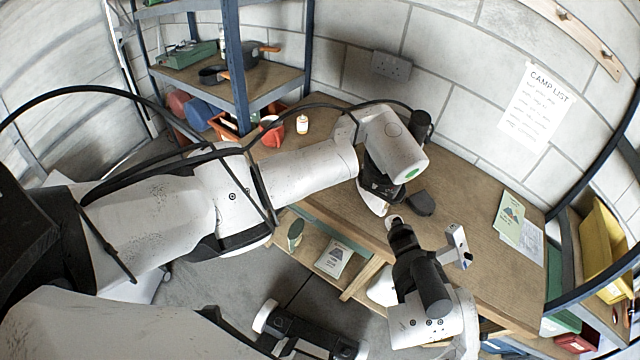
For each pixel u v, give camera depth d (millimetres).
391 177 318
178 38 1447
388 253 536
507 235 554
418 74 716
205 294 1177
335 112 921
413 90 770
